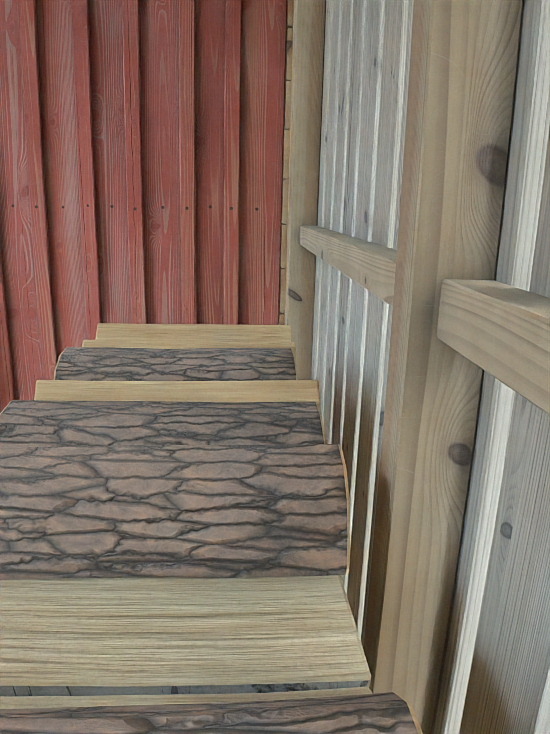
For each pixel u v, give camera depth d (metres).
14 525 0.446
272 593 0.444
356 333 0.982
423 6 0.411
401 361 0.472
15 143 1.422
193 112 1.418
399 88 0.733
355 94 0.991
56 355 1.567
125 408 0.597
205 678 0.359
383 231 0.804
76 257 1.508
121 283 1.535
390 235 0.783
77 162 1.445
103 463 0.477
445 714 0.546
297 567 0.463
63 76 1.388
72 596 0.431
